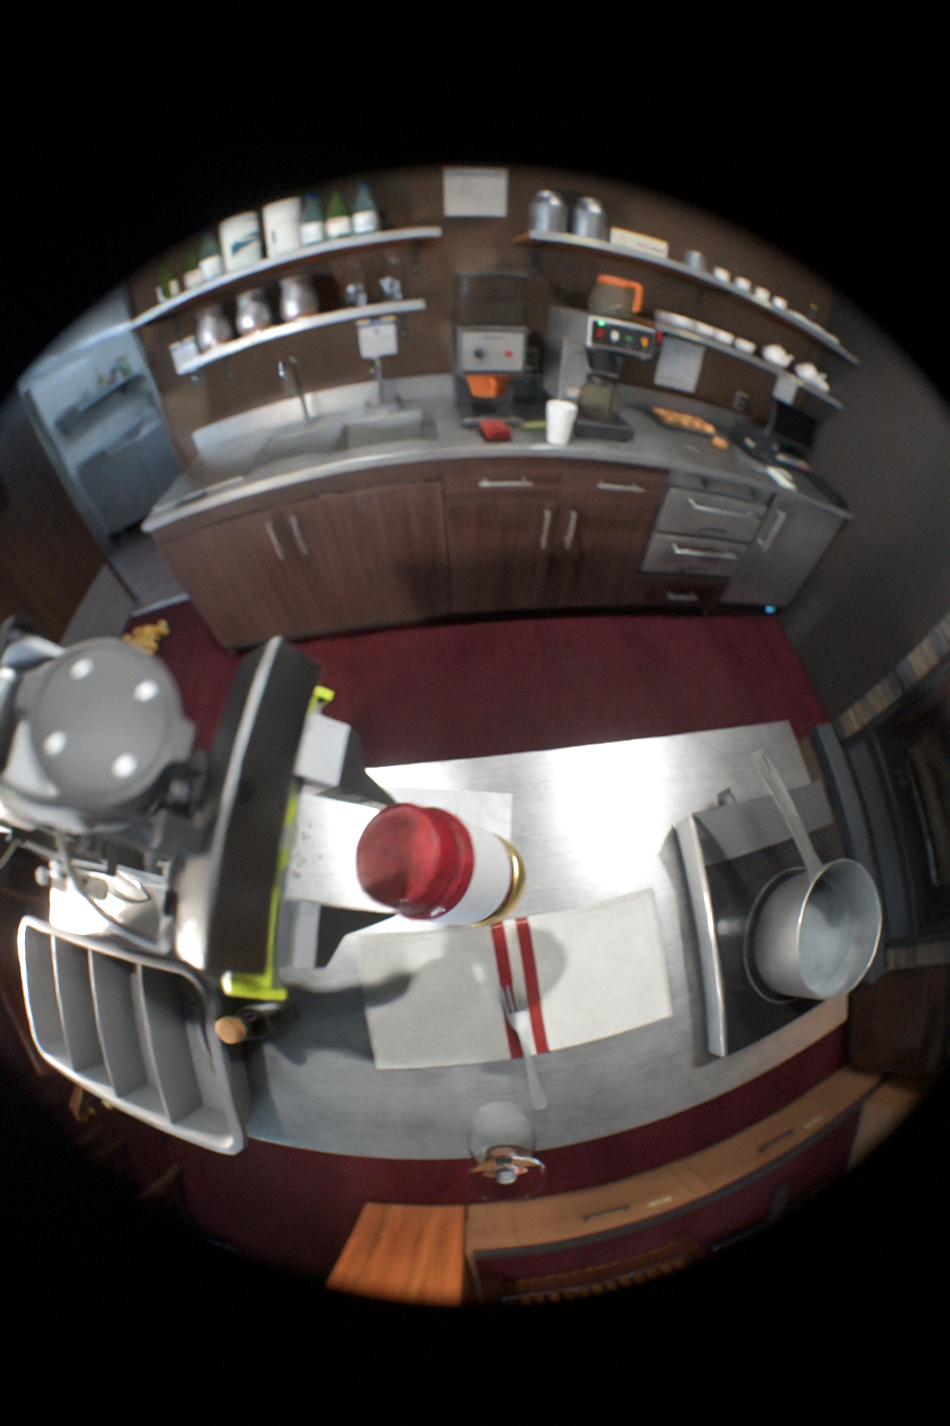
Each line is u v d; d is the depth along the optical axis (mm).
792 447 1347
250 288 615
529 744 1592
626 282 560
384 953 466
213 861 107
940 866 671
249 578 1376
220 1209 511
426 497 1208
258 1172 717
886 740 994
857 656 1368
